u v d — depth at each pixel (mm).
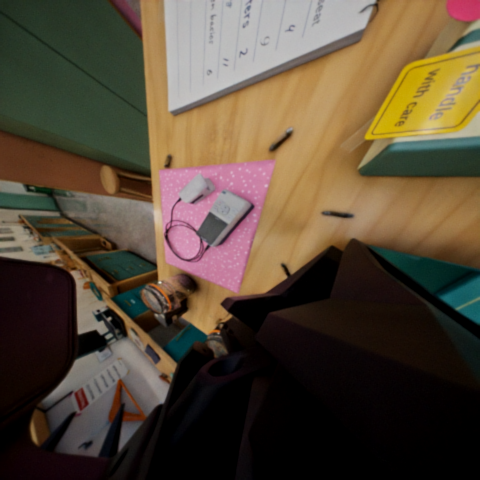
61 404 874
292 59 113
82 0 535
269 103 136
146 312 1285
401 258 78
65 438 759
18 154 743
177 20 148
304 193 146
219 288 274
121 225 2516
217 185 198
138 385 1022
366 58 99
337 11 94
